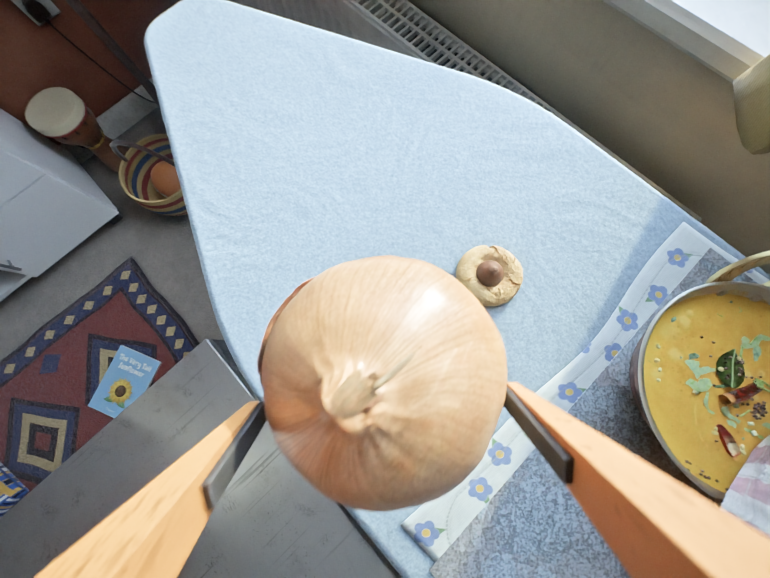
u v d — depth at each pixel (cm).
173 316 113.6
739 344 18.8
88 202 107.1
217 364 41.4
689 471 17.3
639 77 35.1
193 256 119.7
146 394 40.9
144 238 122.1
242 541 36.7
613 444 6.0
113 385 108.3
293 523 36.9
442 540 20.2
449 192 25.8
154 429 39.8
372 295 7.0
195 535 5.8
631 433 21.1
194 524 5.8
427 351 6.2
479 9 43.1
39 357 112.2
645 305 23.1
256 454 38.8
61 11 97.6
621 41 34.1
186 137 27.9
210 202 26.4
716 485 17.2
